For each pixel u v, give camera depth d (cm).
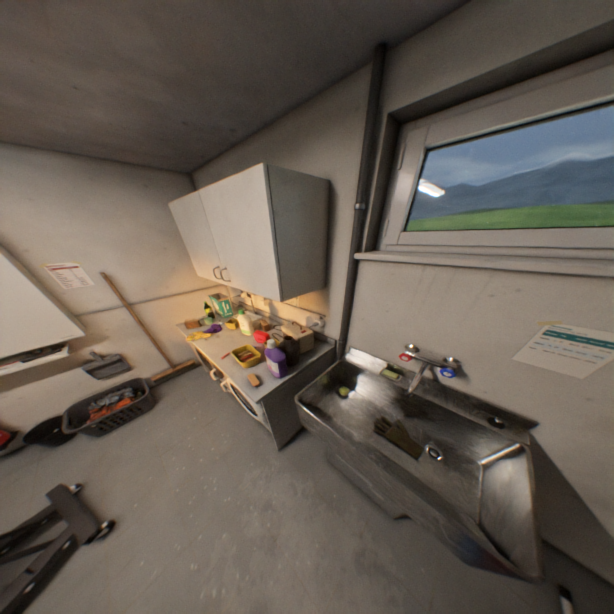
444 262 60.0
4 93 59.0
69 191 106.7
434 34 43.4
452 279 63.9
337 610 74.3
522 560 45.4
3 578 83.8
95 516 101.6
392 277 77.2
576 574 80.4
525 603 74.6
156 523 98.4
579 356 52.7
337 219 80.9
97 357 141.7
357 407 107.2
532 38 36.4
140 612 75.2
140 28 41.8
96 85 57.0
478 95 48.6
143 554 88.9
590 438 59.9
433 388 88.6
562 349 54.2
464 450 82.9
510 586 78.2
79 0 36.6
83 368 137.5
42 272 111.7
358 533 93.1
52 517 96.2
